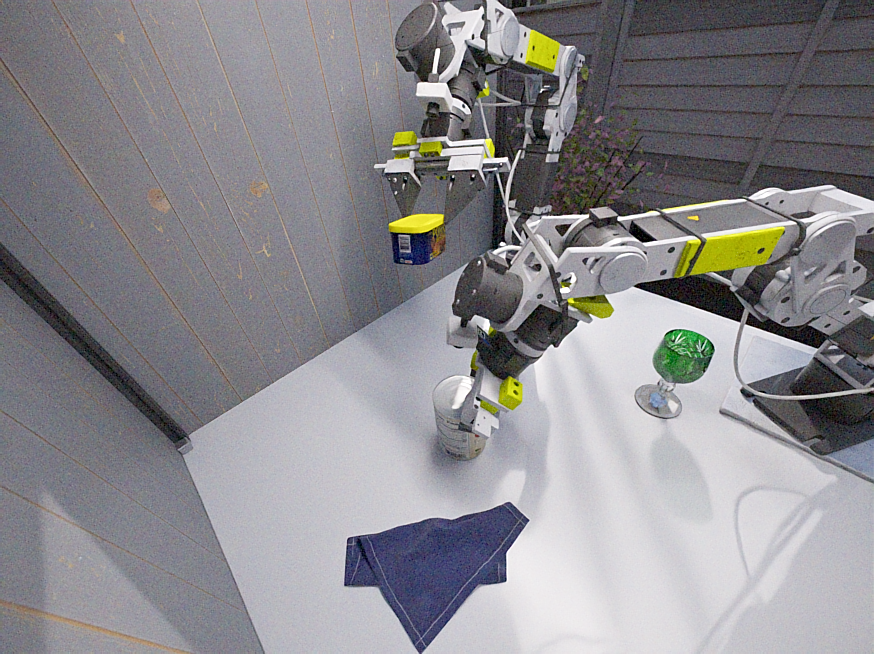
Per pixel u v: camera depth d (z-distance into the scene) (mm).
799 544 419
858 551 409
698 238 306
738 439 526
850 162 1627
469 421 400
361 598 415
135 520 313
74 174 394
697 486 480
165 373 551
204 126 458
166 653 238
